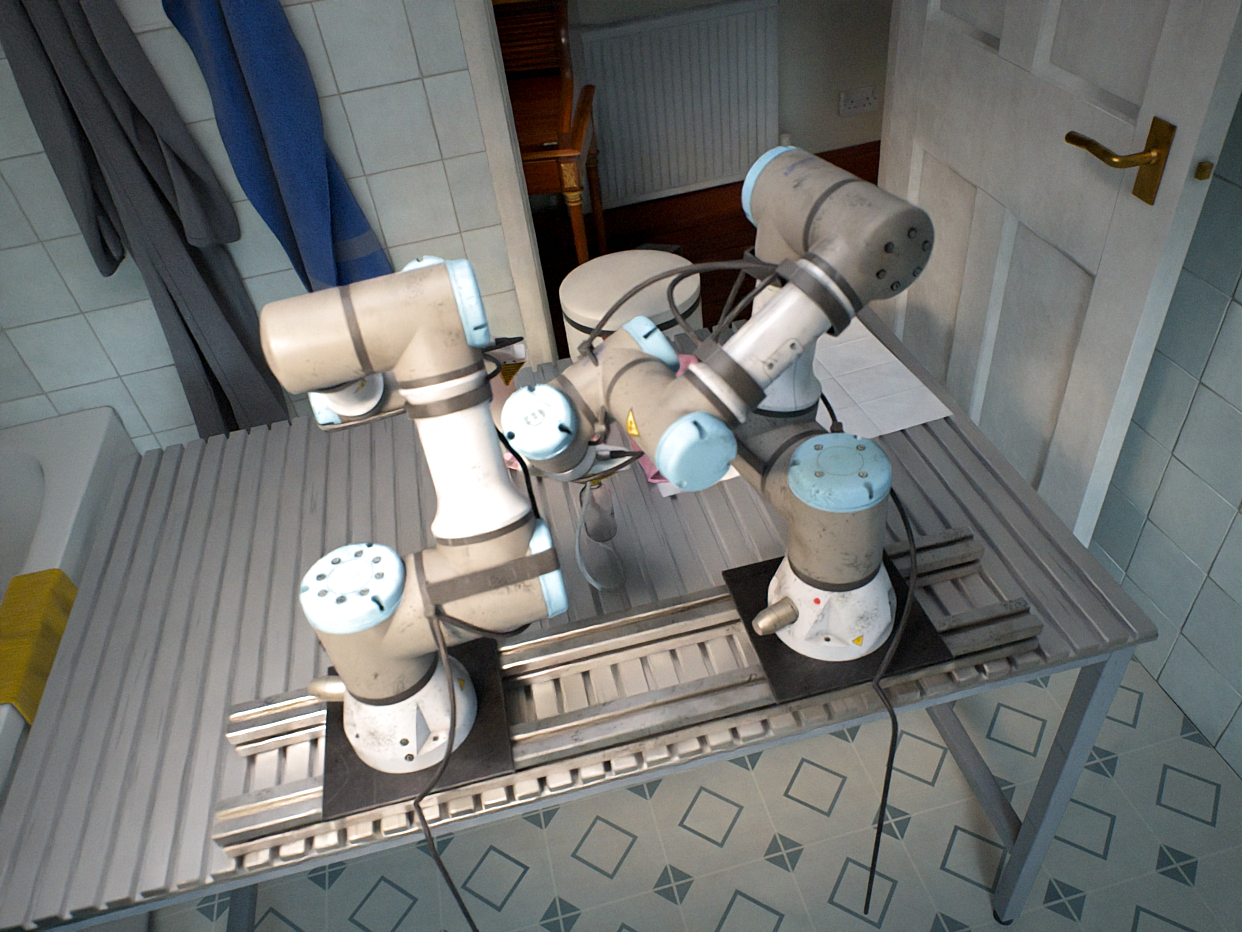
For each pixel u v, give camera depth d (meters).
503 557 0.753
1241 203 1.263
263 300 1.804
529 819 1.642
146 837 0.882
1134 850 1.473
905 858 1.508
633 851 1.573
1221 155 1.276
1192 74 1.071
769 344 0.684
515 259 1.858
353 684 0.785
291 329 0.685
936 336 1.906
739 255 3.172
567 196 2.135
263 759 0.925
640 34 2.887
